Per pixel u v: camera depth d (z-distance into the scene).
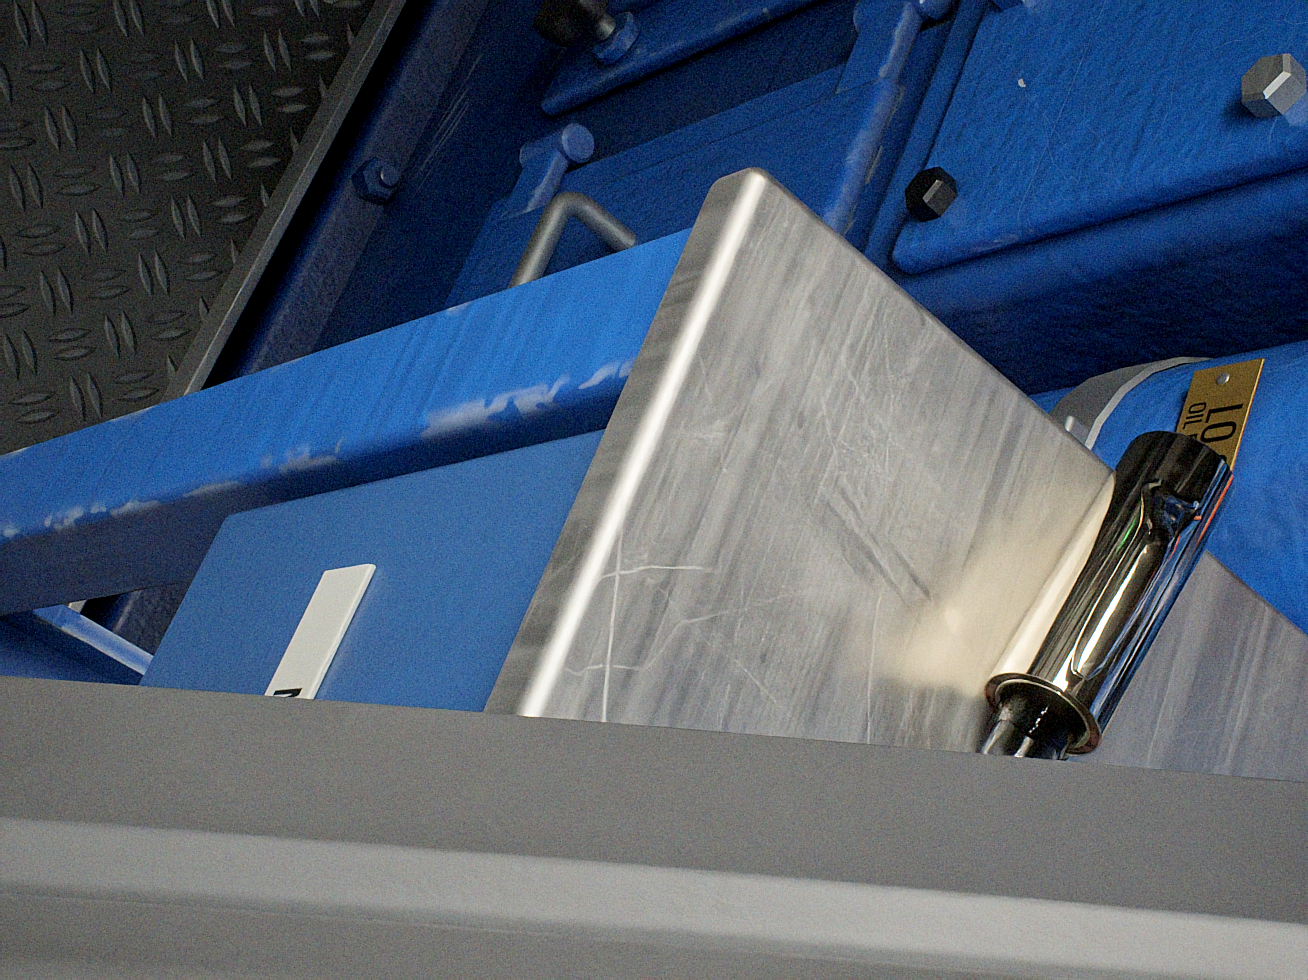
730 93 1.077
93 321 1.167
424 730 0.108
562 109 1.213
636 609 0.286
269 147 1.247
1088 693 0.312
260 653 0.364
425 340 0.376
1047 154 0.656
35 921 0.086
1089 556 0.326
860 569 0.313
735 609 0.297
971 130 0.697
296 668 0.347
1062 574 0.327
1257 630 0.369
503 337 0.352
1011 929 0.089
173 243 1.202
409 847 0.090
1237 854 0.099
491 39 1.387
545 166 1.131
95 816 0.091
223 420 0.431
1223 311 0.633
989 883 0.092
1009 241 0.658
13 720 0.104
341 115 1.245
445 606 0.323
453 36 1.412
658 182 1.016
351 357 0.398
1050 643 0.316
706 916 0.089
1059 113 0.664
